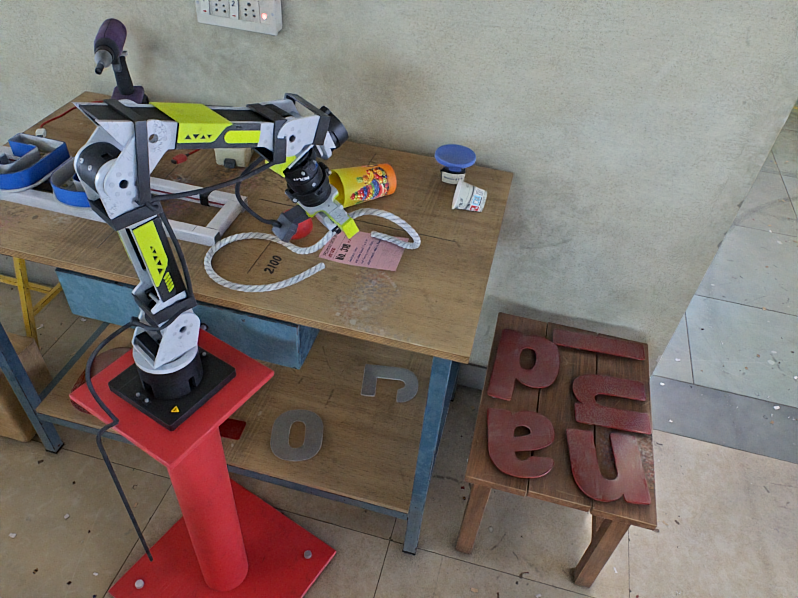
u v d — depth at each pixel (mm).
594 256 1554
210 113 801
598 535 1410
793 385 2077
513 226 1556
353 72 1397
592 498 1253
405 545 1543
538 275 1635
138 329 944
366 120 1467
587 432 1368
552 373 1488
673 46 1200
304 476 1486
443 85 1365
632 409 1440
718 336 2226
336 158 1430
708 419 1947
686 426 1921
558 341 1568
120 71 1388
